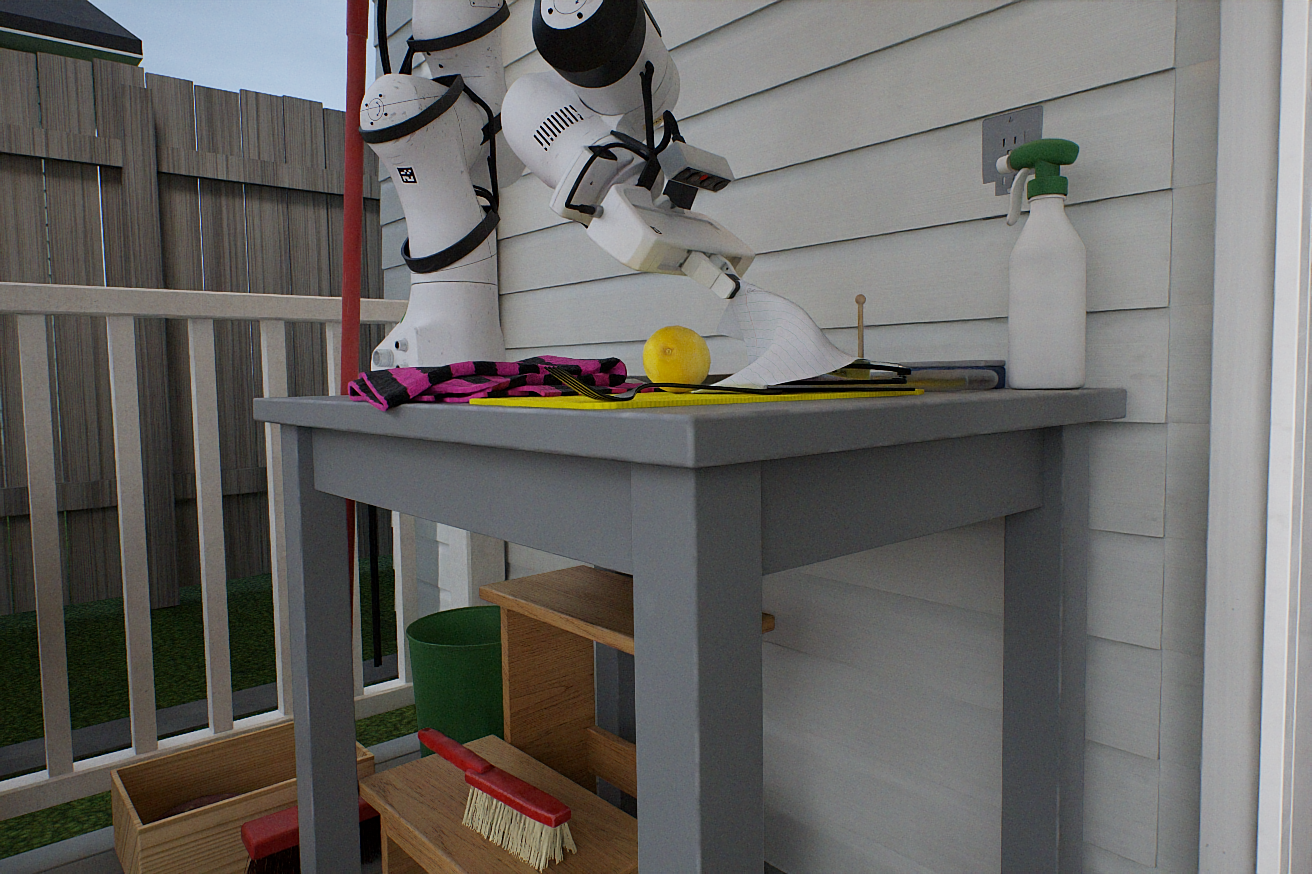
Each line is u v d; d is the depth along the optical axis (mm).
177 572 2845
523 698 1233
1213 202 804
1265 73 735
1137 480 865
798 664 1226
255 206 3041
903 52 1043
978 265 982
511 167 1138
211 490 1462
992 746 1002
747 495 526
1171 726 857
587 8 716
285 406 978
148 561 2789
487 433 626
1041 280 834
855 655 1143
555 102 821
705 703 509
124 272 2787
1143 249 849
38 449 1302
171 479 2823
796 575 1220
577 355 1599
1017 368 860
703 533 502
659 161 745
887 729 1112
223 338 2989
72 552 2724
